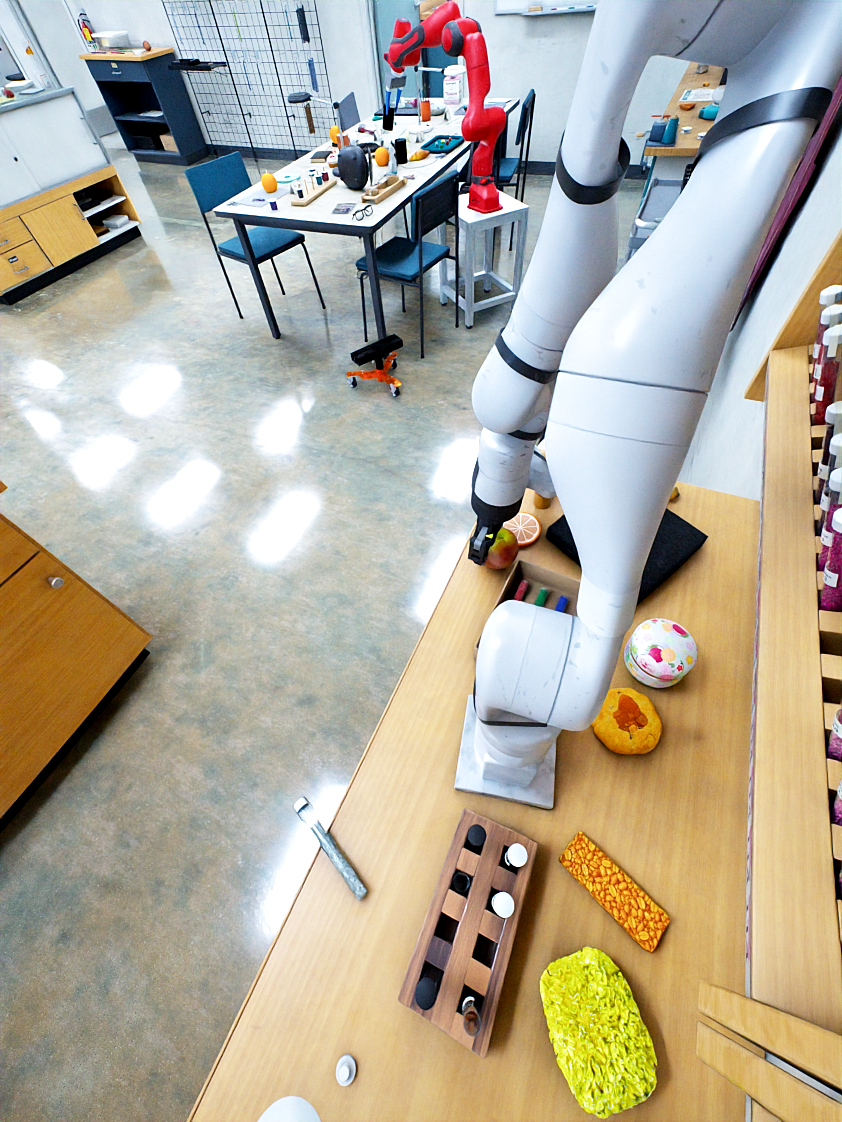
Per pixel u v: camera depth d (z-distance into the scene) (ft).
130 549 6.872
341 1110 1.500
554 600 2.505
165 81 16.920
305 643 5.766
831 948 0.870
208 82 17.219
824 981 0.849
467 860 1.745
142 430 8.559
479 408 1.604
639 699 2.108
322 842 1.885
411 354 9.393
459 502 6.947
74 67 20.331
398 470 7.438
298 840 4.519
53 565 4.190
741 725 2.076
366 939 1.732
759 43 0.736
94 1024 3.881
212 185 9.075
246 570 6.490
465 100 11.451
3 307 11.982
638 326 0.810
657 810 1.908
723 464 4.157
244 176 9.430
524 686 1.149
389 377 8.423
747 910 1.003
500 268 11.397
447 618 2.499
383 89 15.536
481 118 7.601
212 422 8.543
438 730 2.160
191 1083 3.644
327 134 16.814
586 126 0.866
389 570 6.319
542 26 12.775
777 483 1.566
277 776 4.878
